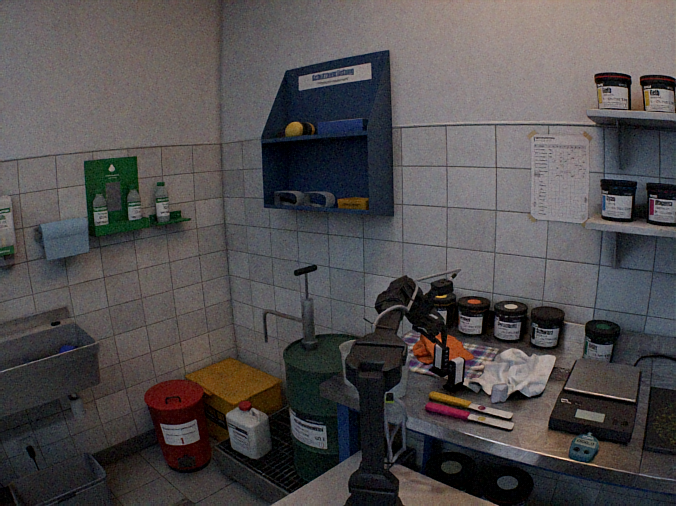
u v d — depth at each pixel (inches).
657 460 28.53
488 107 58.76
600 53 46.93
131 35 74.99
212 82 92.89
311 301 70.05
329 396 48.62
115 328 80.58
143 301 85.58
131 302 83.31
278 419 89.40
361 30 69.17
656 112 37.05
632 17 42.69
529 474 63.04
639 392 36.67
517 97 55.77
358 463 43.43
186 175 91.10
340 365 65.42
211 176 96.35
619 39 44.74
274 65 82.91
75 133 69.73
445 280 44.04
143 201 83.57
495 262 62.40
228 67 91.77
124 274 81.61
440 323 40.90
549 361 47.34
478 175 61.75
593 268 53.20
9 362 58.77
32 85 60.86
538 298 58.97
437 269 68.71
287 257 89.38
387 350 31.01
